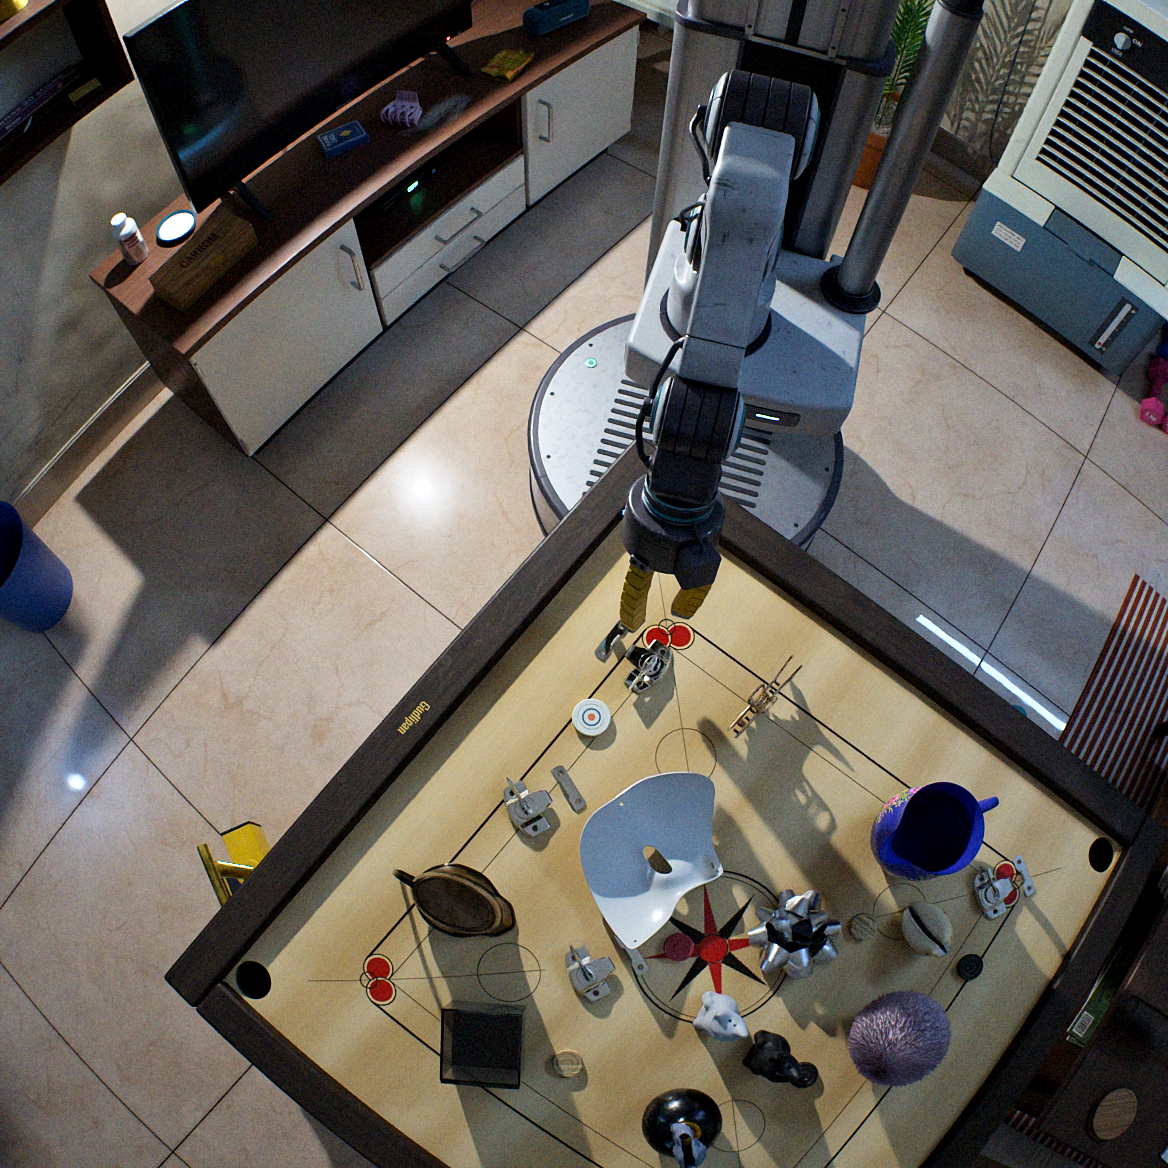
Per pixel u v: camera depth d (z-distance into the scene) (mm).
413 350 1892
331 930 834
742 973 833
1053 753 907
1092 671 1657
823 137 994
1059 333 1999
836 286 1158
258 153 1382
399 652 1636
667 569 780
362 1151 725
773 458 1532
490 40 1653
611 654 959
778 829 892
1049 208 1712
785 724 935
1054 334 1997
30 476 1623
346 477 1770
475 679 926
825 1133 762
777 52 892
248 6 1109
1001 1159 1269
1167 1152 903
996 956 836
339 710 1590
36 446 1591
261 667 1614
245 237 1367
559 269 1990
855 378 1124
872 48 847
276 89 1303
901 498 1793
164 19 995
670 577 994
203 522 1723
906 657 947
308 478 1767
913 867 782
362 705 1595
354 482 1766
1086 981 803
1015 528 1778
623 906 847
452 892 752
